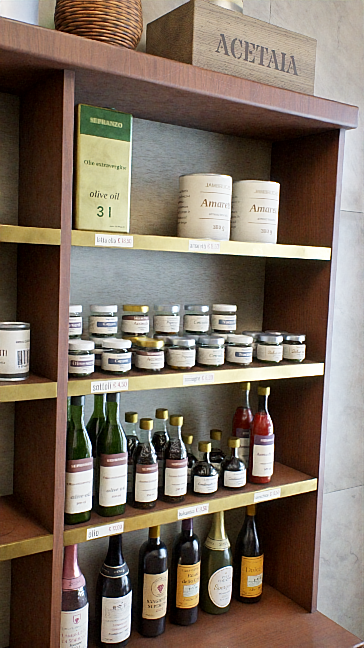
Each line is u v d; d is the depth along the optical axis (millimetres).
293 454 1745
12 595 1485
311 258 1583
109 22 1276
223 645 1541
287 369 1573
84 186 1252
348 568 2183
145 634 1558
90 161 1254
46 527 1296
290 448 1755
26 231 1176
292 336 1615
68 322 1239
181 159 1642
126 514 1381
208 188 1426
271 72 1498
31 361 1360
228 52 1420
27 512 1372
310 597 1699
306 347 1696
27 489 1391
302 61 1552
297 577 1740
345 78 1957
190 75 1299
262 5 1756
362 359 2124
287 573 1773
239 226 1524
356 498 2173
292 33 1524
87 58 1174
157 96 1354
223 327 1571
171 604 1627
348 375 2093
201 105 1414
